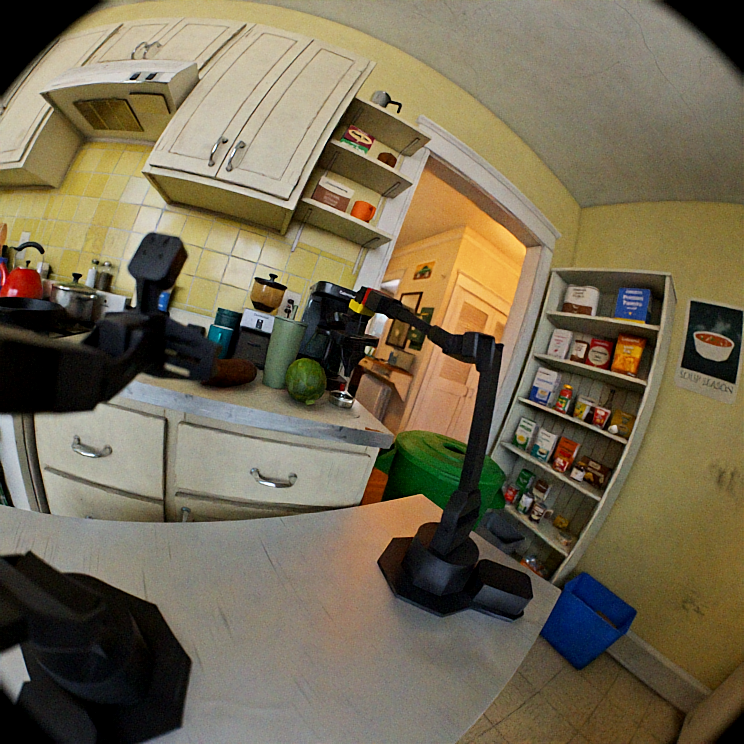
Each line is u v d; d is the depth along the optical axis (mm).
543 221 1403
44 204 383
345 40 644
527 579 416
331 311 796
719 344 730
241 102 461
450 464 1102
